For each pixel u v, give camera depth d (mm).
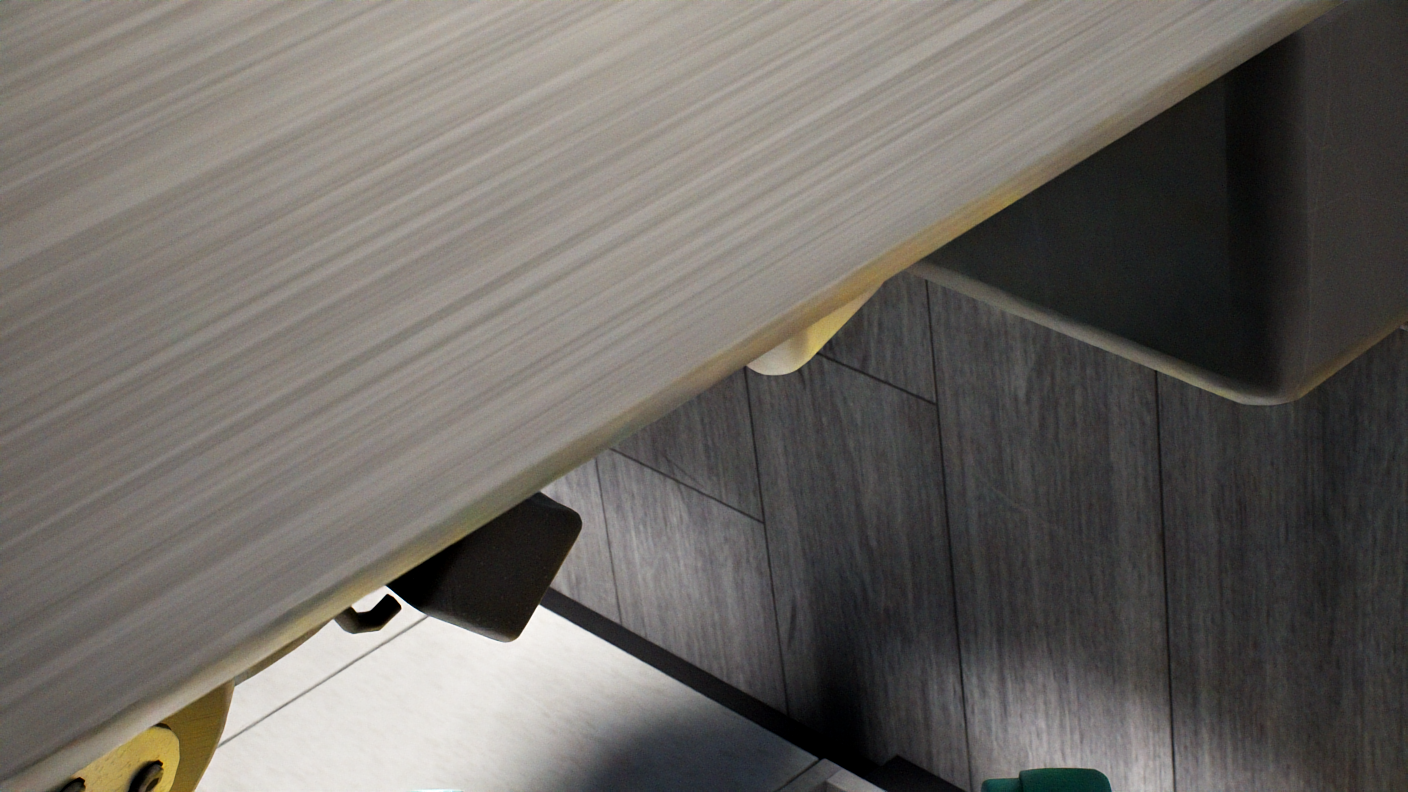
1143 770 2096
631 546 2456
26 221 136
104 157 138
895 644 2246
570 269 161
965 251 245
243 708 2382
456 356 157
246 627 153
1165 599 1998
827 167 173
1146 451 1947
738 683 2429
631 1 158
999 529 2094
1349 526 1842
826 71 170
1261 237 222
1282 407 1839
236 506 150
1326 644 1904
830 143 172
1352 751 1930
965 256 245
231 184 144
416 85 150
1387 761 1910
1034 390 2002
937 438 2100
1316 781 1968
